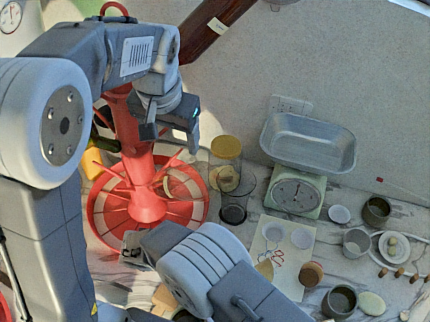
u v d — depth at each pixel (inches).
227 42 34.83
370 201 39.99
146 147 32.09
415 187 39.35
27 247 9.34
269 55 34.35
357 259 36.02
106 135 41.00
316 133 37.00
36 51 9.25
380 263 35.13
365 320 31.03
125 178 35.91
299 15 30.18
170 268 14.40
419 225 38.71
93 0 35.51
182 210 40.18
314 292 33.59
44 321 10.98
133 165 33.20
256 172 44.45
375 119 35.11
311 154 35.74
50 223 9.59
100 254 36.19
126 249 22.60
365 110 34.83
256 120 40.89
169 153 46.45
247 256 15.30
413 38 27.12
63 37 9.84
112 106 28.06
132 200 38.46
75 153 9.70
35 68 7.61
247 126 41.98
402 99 32.15
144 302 32.76
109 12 36.20
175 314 30.21
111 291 33.35
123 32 12.22
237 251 15.14
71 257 11.13
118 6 22.69
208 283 14.19
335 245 37.32
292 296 33.36
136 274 34.82
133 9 35.13
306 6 29.28
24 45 23.12
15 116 7.12
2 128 7.22
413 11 25.21
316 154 35.75
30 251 9.39
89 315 12.57
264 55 34.54
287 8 30.08
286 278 34.75
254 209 40.65
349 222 39.37
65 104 8.61
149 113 19.54
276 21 31.42
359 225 39.05
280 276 34.92
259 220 39.62
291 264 35.85
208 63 37.41
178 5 33.35
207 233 15.64
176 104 21.13
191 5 32.94
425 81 29.59
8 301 32.16
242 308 13.41
